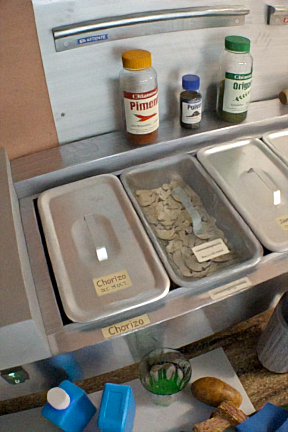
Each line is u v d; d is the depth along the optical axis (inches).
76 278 24.23
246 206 28.14
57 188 29.94
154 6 26.57
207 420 22.70
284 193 29.03
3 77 26.40
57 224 27.66
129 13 26.37
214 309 23.98
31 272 25.04
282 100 35.96
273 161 31.71
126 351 23.75
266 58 33.73
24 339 19.45
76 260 25.26
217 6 27.95
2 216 24.45
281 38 32.49
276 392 26.09
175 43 29.65
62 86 28.92
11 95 27.75
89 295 23.29
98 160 30.91
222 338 30.00
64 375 23.38
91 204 28.98
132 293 23.30
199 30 29.42
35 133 31.07
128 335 22.15
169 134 32.88
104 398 20.34
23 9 23.17
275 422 22.61
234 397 24.54
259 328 30.37
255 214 27.52
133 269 24.58
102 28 25.68
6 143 30.59
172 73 31.71
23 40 24.93
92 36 26.38
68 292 23.27
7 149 31.03
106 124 33.09
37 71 27.22
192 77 30.34
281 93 35.68
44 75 27.69
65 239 26.61
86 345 21.39
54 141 32.37
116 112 32.58
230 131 33.90
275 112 35.33
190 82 29.89
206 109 35.85
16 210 27.03
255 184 30.10
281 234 26.04
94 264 25.04
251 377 27.28
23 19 23.73
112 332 21.96
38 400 26.50
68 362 22.13
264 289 24.93
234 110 32.68
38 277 24.97
